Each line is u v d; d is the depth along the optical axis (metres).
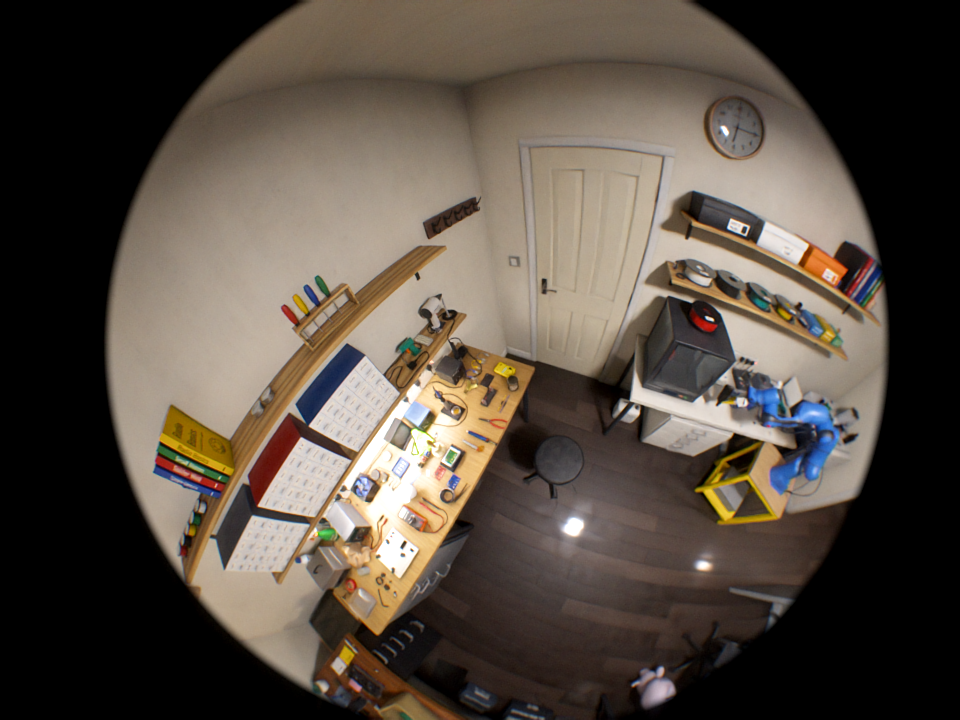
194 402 0.236
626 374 1.825
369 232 0.713
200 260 0.211
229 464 0.270
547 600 0.881
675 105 0.392
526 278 1.636
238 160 0.196
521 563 1.122
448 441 1.068
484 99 0.740
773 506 0.427
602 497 1.363
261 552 0.274
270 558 0.298
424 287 1.103
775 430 0.656
